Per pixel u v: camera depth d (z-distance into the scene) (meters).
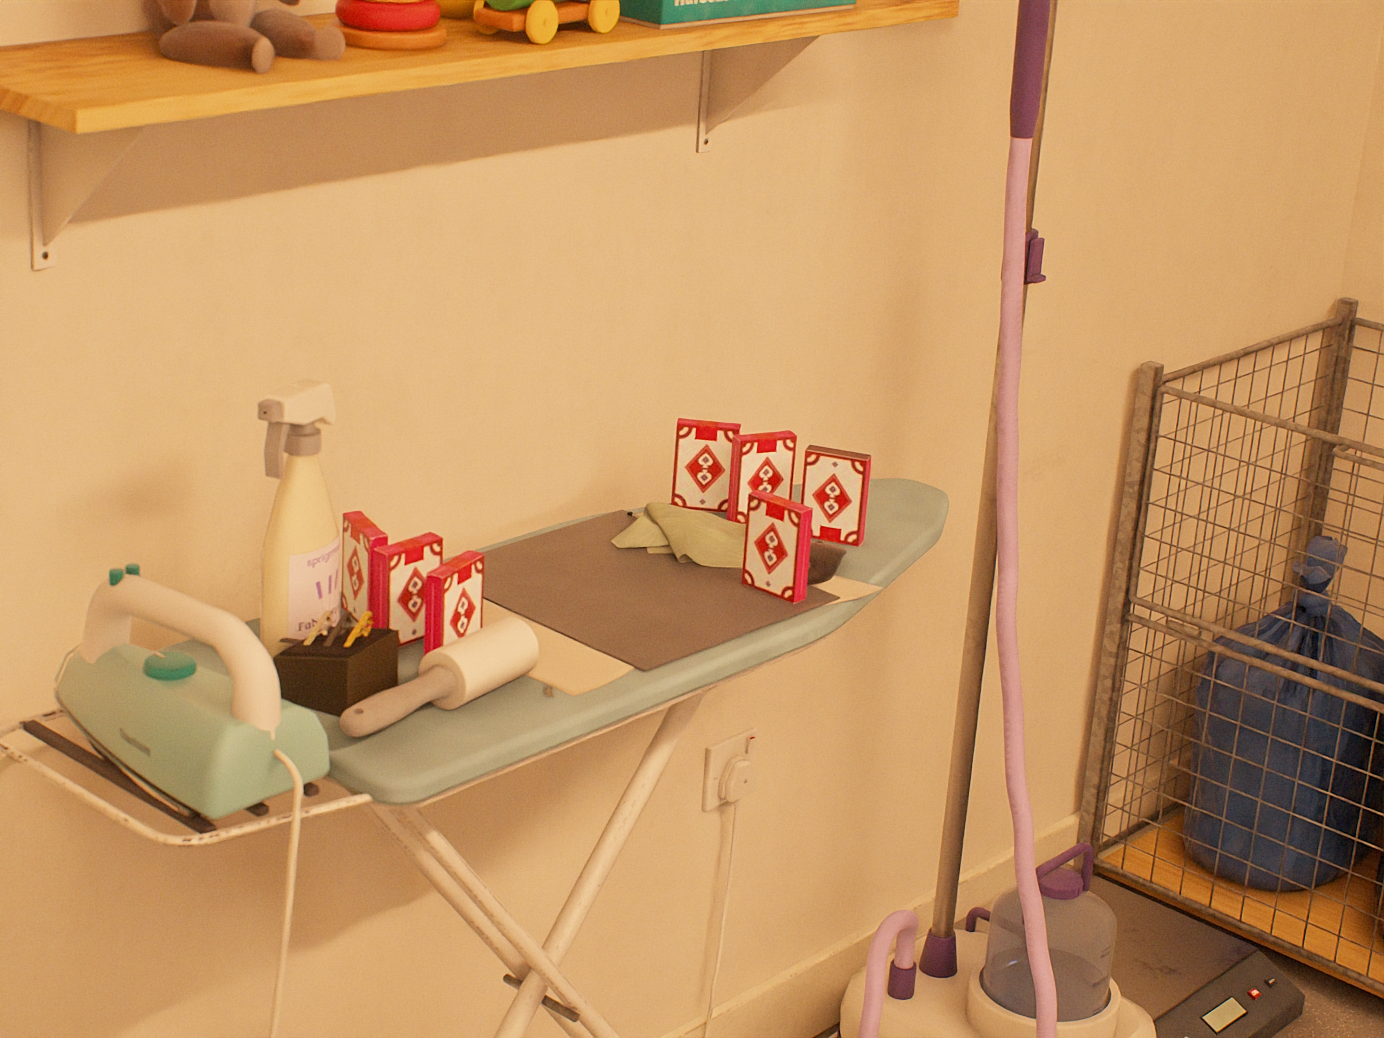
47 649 2.190
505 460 2.560
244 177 2.202
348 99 2.265
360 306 2.349
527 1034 2.868
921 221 2.985
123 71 1.915
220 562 2.311
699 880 3.036
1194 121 3.392
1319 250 3.777
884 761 3.273
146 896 2.363
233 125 2.176
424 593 2.211
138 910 2.360
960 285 3.086
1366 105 3.755
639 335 2.661
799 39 2.524
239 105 1.886
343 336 2.344
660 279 2.660
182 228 2.167
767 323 2.819
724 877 3.074
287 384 2.309
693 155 2.642
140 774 1.940
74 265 2.094
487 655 2.101
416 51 2.070
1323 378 3.912
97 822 2.291
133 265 2.140
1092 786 3.652
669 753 2.477
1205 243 3.511
